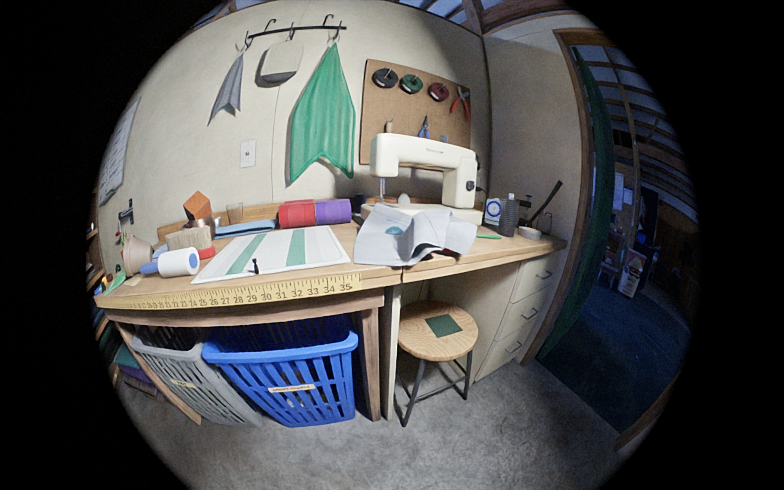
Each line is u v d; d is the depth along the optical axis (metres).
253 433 0.450
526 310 0.687
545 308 0.789
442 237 0.333
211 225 0.379
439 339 0.605
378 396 0.573
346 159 0.703
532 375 0.825
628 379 0.398
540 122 0.621
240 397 0.444
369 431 0.612
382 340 0.529
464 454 0.481
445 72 0.712
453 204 0.647
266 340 0.733
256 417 0.493
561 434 0.396
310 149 0.676
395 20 0.469
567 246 0.658
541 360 0.916
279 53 0.366
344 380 0.498
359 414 0.693
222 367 0.321
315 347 0.401
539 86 0.516
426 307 0.779
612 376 0.530
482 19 0.499
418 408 0.737
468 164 0.583
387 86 0.622
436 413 0.705
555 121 0.540
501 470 0.354
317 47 0.455
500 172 0.968
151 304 0.141
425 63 0.659
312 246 0.380
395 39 0.544
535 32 0.273
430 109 0.761
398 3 0.384
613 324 1.005
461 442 0.542
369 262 0.321
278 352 0.365
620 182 1.591
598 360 0.727
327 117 0.596
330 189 0.774
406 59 0.622
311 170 0.712
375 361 0.491
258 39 0.288
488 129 0.944
